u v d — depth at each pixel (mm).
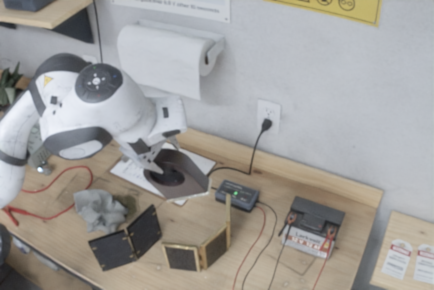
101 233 1237
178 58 1096
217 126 1396
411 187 1159
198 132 1436
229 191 1283
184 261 1101
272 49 1092
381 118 1063
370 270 1516
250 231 1226
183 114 700
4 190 696
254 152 1233
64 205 1319
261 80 1181
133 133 656
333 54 1012
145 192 1351
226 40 1144
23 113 692
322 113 1153
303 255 1155
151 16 1209
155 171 856
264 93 1207
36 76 652
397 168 1142
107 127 613
